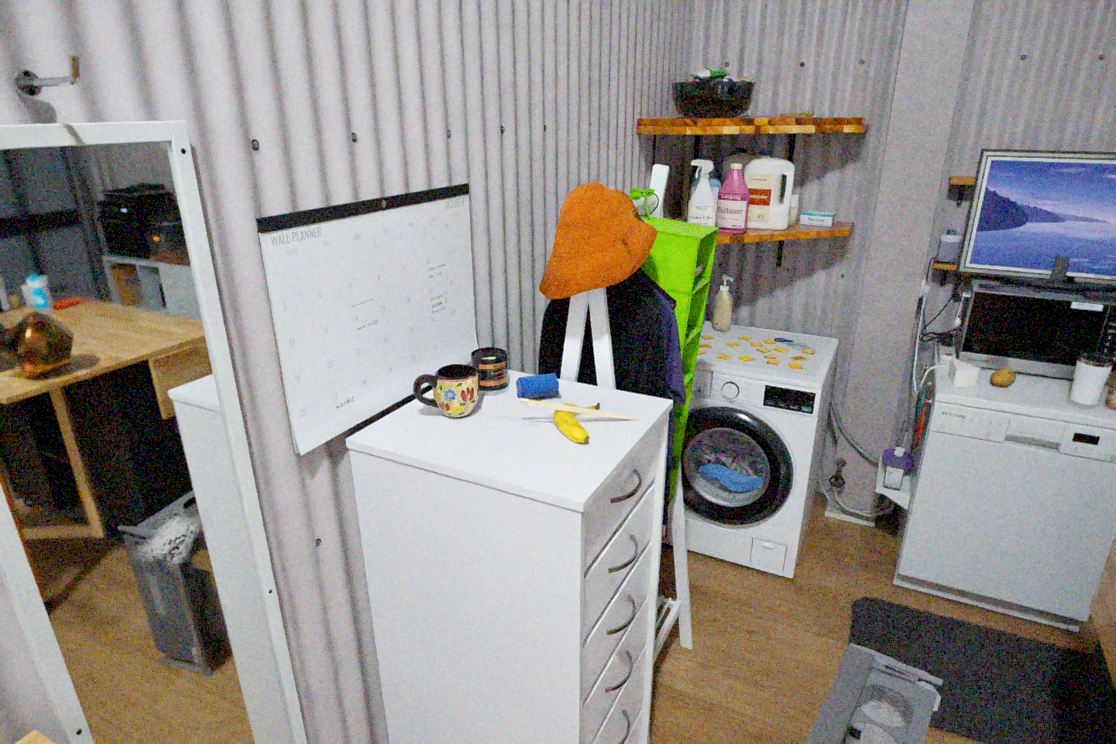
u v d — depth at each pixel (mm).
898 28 2532
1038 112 2412
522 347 2003
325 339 1260
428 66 1422
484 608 1306
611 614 1421
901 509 2909
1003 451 2218
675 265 1645
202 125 992
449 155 1541
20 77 769
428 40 1405
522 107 1771
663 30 2557
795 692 2145
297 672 1349
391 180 1378
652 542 1619
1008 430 2186
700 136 2984
